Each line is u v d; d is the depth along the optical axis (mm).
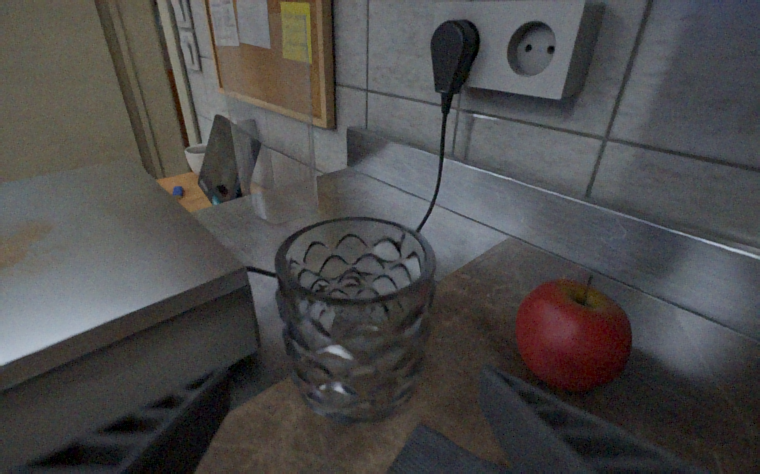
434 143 446
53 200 271
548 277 325
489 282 317
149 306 176
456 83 334
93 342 165
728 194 265
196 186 842
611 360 195
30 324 163
